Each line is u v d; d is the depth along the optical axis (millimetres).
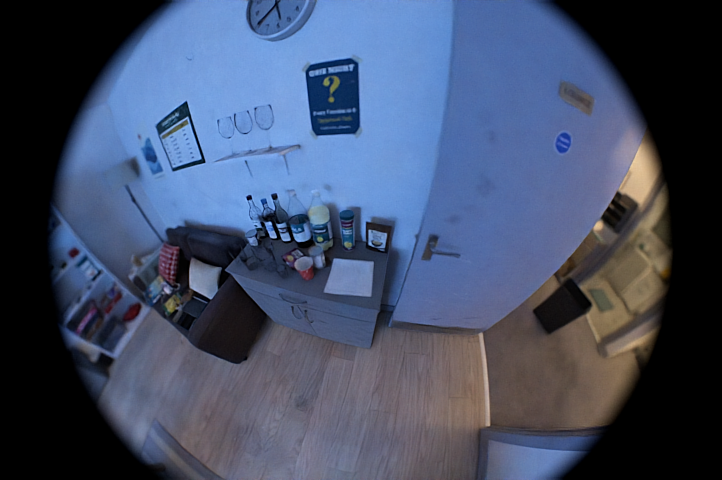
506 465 304
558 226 443
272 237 937
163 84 426
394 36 325
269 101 540
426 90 434
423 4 223
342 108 534
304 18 289
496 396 801
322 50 388
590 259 1075
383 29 313
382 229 791
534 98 240
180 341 1047
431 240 647
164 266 1002
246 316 1051
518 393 764
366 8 264
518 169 386
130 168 822
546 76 185
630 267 878
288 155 709
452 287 826
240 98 531
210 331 732
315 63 423
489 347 1115
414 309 1054
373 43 354
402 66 395
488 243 596
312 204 877
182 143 718
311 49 386
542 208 430
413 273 813
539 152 326
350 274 770
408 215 799
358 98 500
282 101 538
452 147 414
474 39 200
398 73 414
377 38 339
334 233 985
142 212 1113
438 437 671
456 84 297
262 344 1188
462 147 405
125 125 595
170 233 1116
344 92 491
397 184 707
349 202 823
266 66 433
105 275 753
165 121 603
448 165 452
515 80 232
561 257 521
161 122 607
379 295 691
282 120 596
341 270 788
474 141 382
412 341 1243
